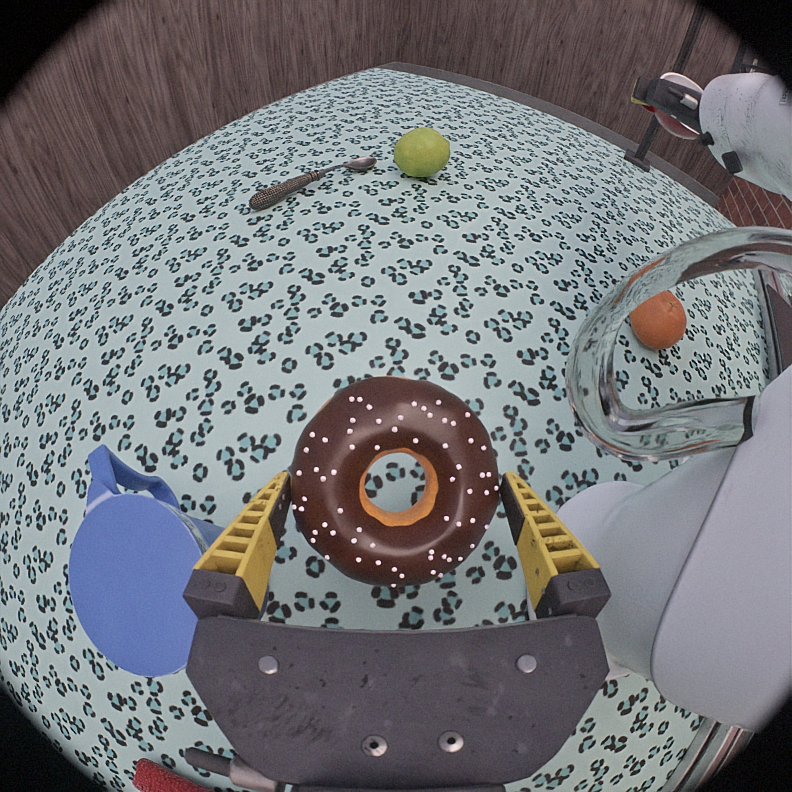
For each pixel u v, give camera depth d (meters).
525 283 0.341
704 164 1.935
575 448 0.266
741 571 0.062
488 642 0.085
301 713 0.065
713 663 0.061
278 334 0.296
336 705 0.068
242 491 0.237
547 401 0.283
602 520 0.194
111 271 0.329
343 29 1.935
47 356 0.274
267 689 0.070
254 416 0.263
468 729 0.062
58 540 0.198
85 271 0.330
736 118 0.105
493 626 0.099
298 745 0.056
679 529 0.106
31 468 0.220
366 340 0.298
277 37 1.589
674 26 1.123
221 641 0.081
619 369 0.303
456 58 2.425
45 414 0.245
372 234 0.359
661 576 0.106
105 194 1.399
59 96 0.748
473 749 0.056
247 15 1.271
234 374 0.277
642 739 0.152
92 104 0.957
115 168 1.354
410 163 0.379
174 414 0.258
